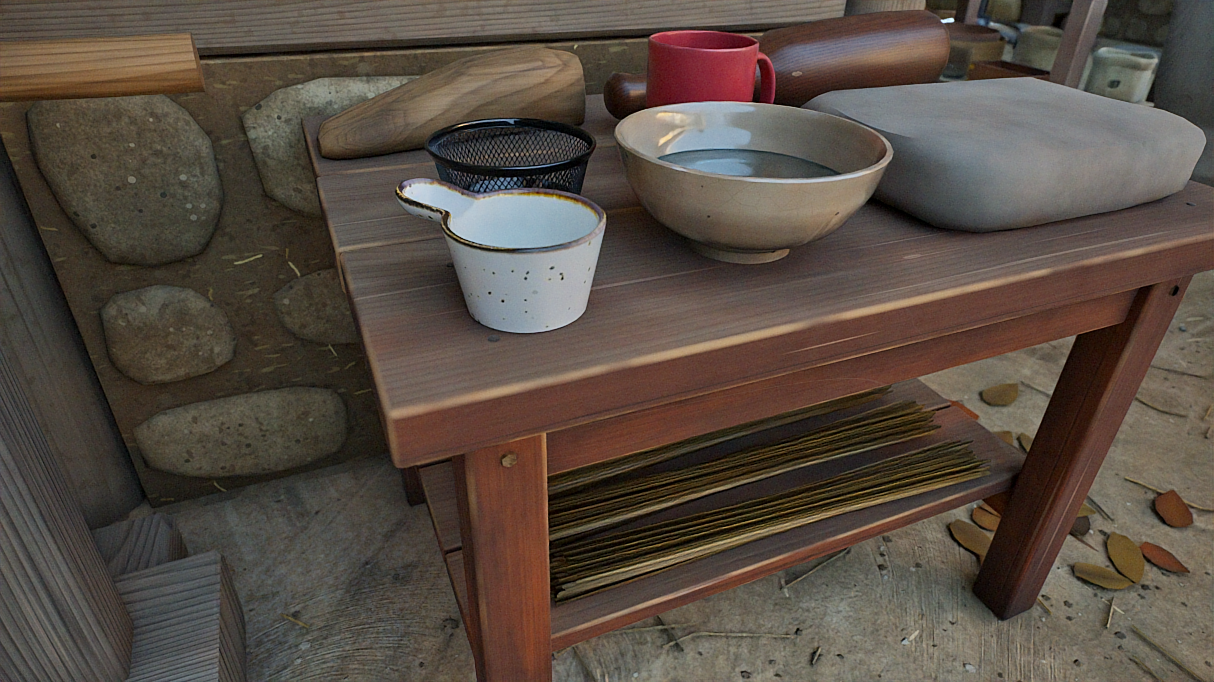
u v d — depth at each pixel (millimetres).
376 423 939
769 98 605
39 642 520
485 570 419
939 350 510
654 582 600
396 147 595
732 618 763
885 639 746
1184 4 1689
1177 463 993
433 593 780
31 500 474
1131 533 881
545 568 439
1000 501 754
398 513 878
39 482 486
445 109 603
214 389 831
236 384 839
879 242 476
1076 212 505
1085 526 881
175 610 627
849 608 778
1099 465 674
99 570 561
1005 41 2361
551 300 356
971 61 2342
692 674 707
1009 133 488
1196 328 1313
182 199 707
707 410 446
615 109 656
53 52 383
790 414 765
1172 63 1738
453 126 506
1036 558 720
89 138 654
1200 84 1686
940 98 563
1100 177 493
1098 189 500
